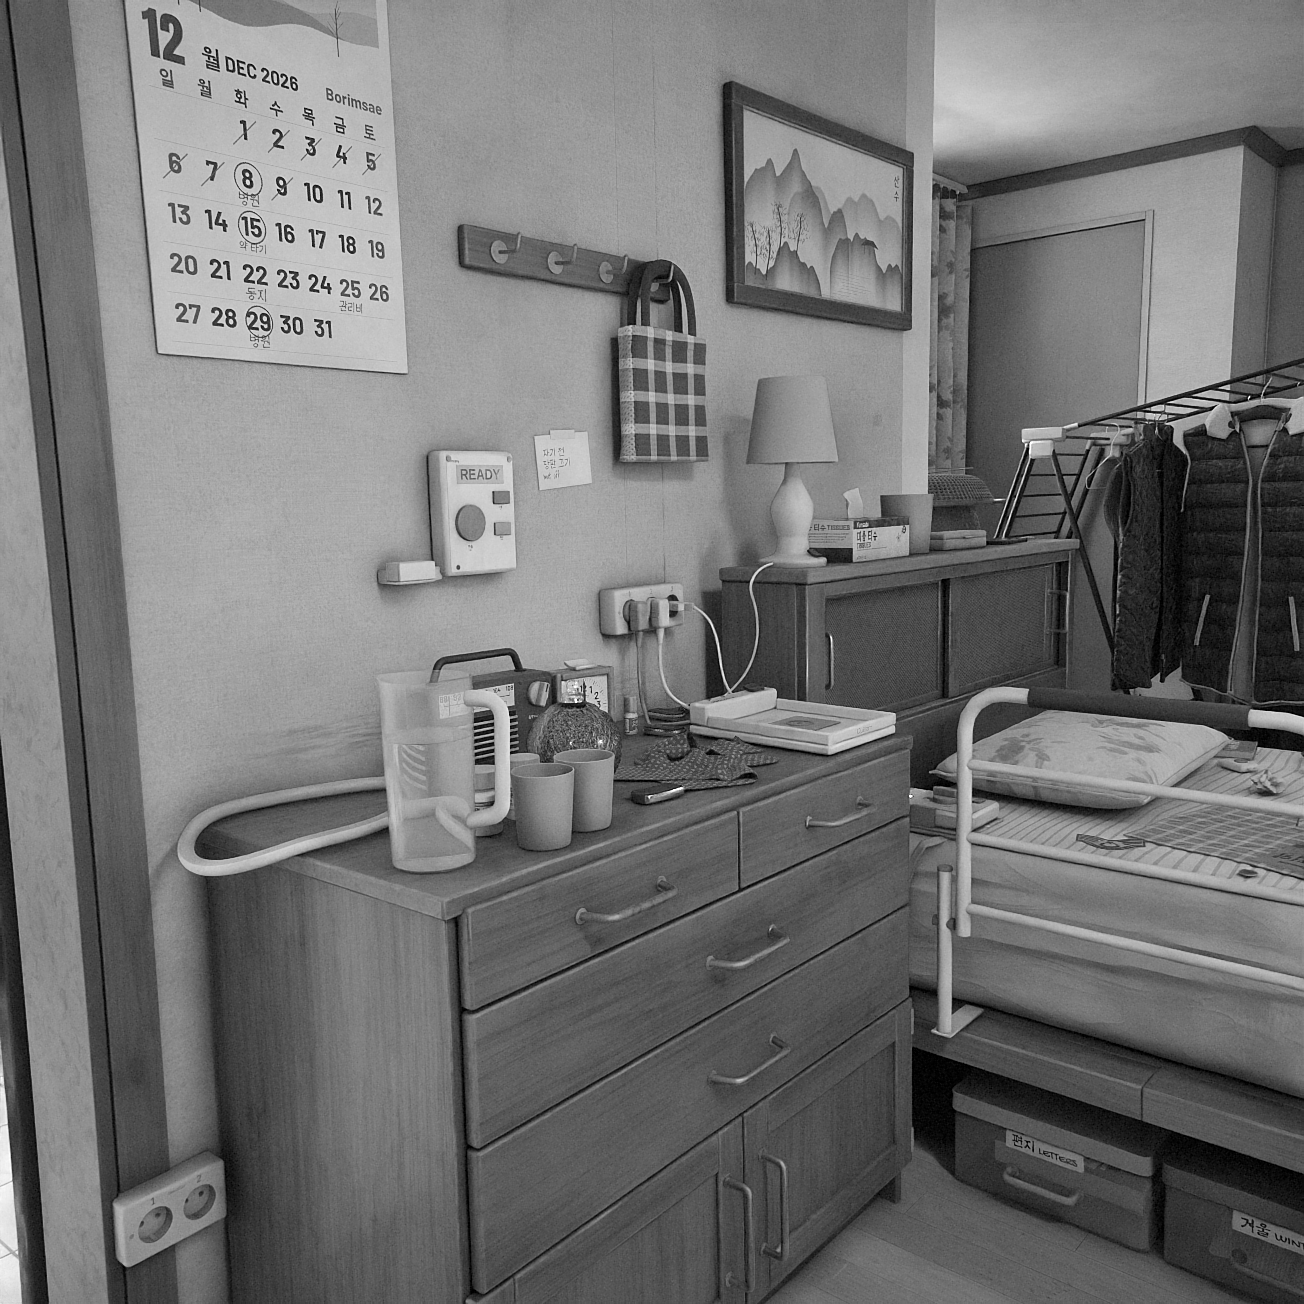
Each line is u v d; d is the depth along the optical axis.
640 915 1.300
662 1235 1.381
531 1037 1.183
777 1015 1.526
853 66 2.348
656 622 1.918
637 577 1.964
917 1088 2.210
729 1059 1.450
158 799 1.359
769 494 2.237
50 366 1.231
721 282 2.079
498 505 1.670
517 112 1.695
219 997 1.407
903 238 2.511
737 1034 1.459
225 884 1.368
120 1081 1.343
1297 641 3.631
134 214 1.293
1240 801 1.508
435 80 1.583
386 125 1.524
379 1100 1.216
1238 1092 1.651
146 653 1.335
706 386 2.068
